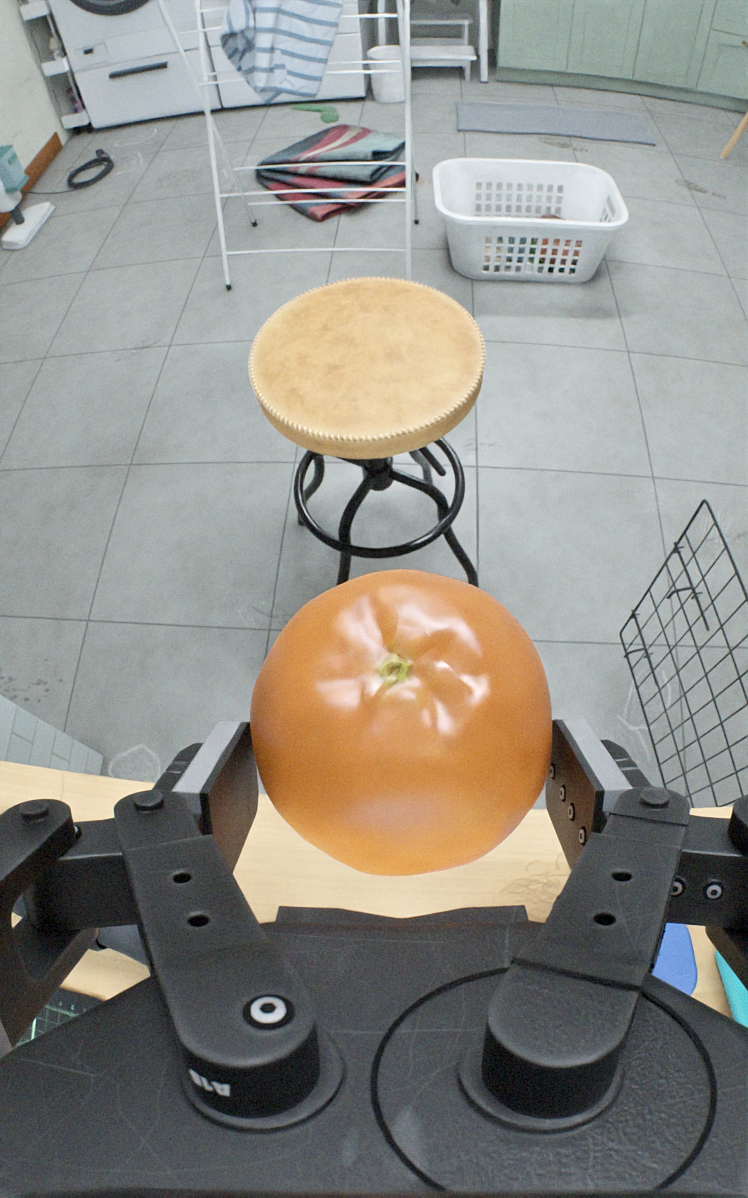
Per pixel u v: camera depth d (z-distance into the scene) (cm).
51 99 251.3
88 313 205.1
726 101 254.2
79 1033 5.5
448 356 95.6
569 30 233.0
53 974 8.8
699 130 245.3
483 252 185.3
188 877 7.6
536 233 175.9
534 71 261.1
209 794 11.0
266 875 44.3
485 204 199.3
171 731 143.4
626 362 179.9
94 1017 5.8
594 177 184.8
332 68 244.6
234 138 252.6
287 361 97.0
